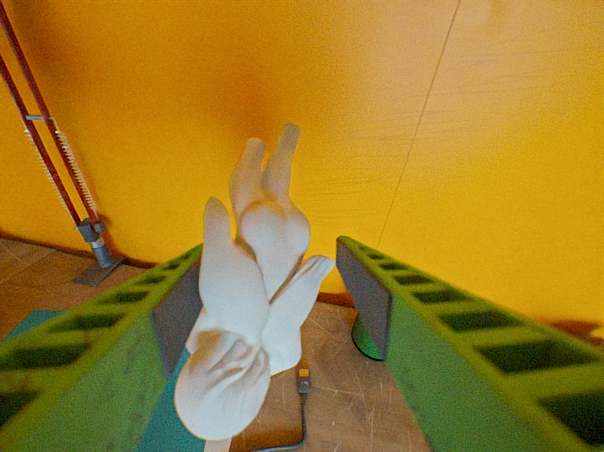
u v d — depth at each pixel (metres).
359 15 0.231
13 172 0.393
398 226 0.354
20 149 0.366
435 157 0.294
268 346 0.090
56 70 0.295
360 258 0.077
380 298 0.060
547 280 0.372
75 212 0.380
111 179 0.375
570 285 0.372
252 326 0.078
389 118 0.277
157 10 0.249
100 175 0.374
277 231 0.088
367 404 0.298
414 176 0.310
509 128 0.266
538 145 0.272
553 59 0.229
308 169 0.324
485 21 0.221
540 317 0.418
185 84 0.285
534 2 0.210
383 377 0.327
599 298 0.378
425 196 0.323
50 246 0.487
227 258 0.077
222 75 0.275
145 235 0.433
